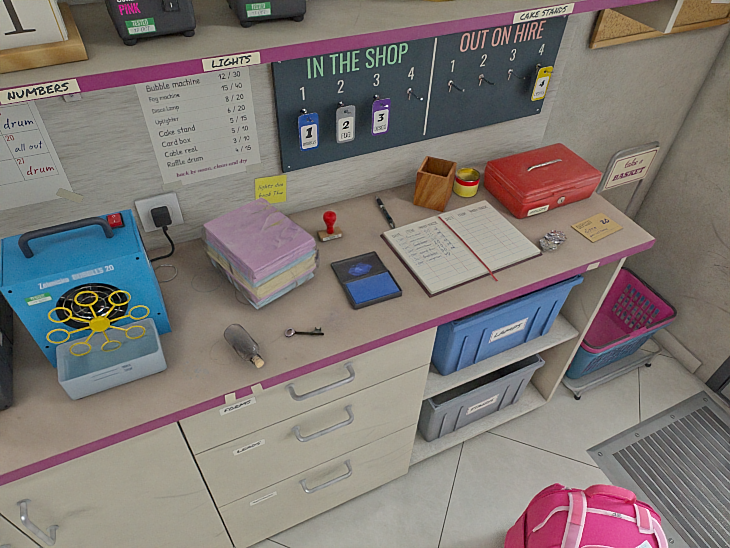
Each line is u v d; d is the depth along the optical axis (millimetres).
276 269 1024
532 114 1406
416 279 1135
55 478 909
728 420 1924
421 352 1175
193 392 925
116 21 682
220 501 1233
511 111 1364
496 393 1678
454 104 1266
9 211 986
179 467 1057
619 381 2038
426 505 1680
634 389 2014
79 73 647
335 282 1126
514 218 1300
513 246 1206
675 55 1559
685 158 1846
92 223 848
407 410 1346
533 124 1452
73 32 682
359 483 1537
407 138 1273
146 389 926
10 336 974
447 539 1609
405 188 1378
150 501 1096
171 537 1246
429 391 1417
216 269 1144
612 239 1254
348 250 1200
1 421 875
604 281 1423
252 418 1054
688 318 2024
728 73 1635
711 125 1730
